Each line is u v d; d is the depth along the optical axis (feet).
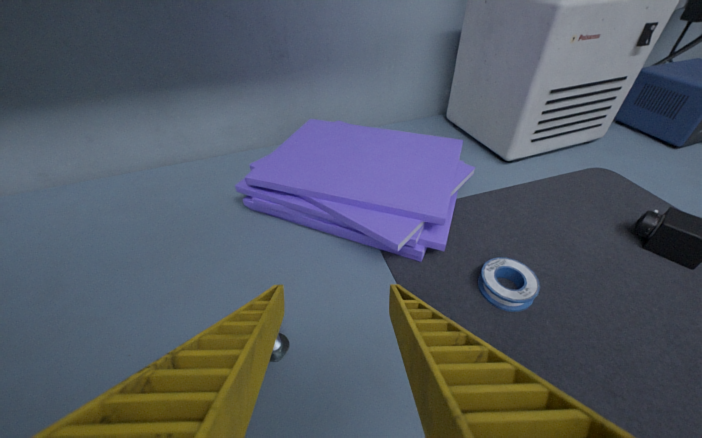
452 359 0.287
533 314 0.935
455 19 1.706
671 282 1.015
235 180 1.489
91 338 0.903
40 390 0.800
